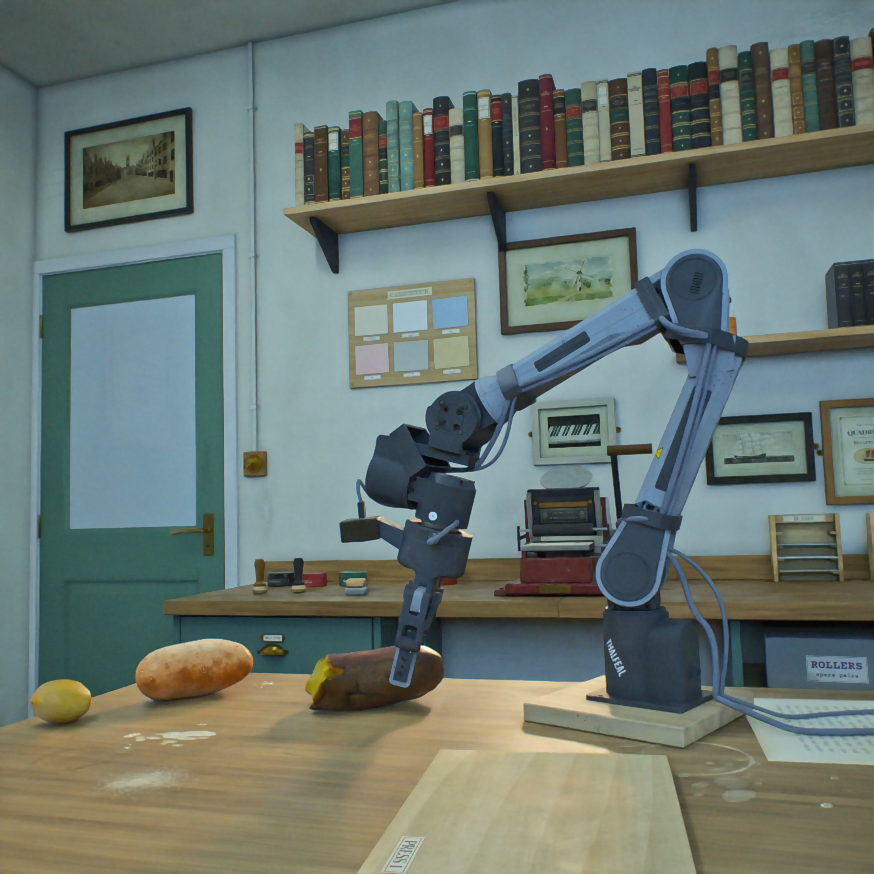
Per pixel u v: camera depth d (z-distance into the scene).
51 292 3.206
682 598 1.961
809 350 2.388
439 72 2.808
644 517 0.769
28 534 3.128
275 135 2.971
